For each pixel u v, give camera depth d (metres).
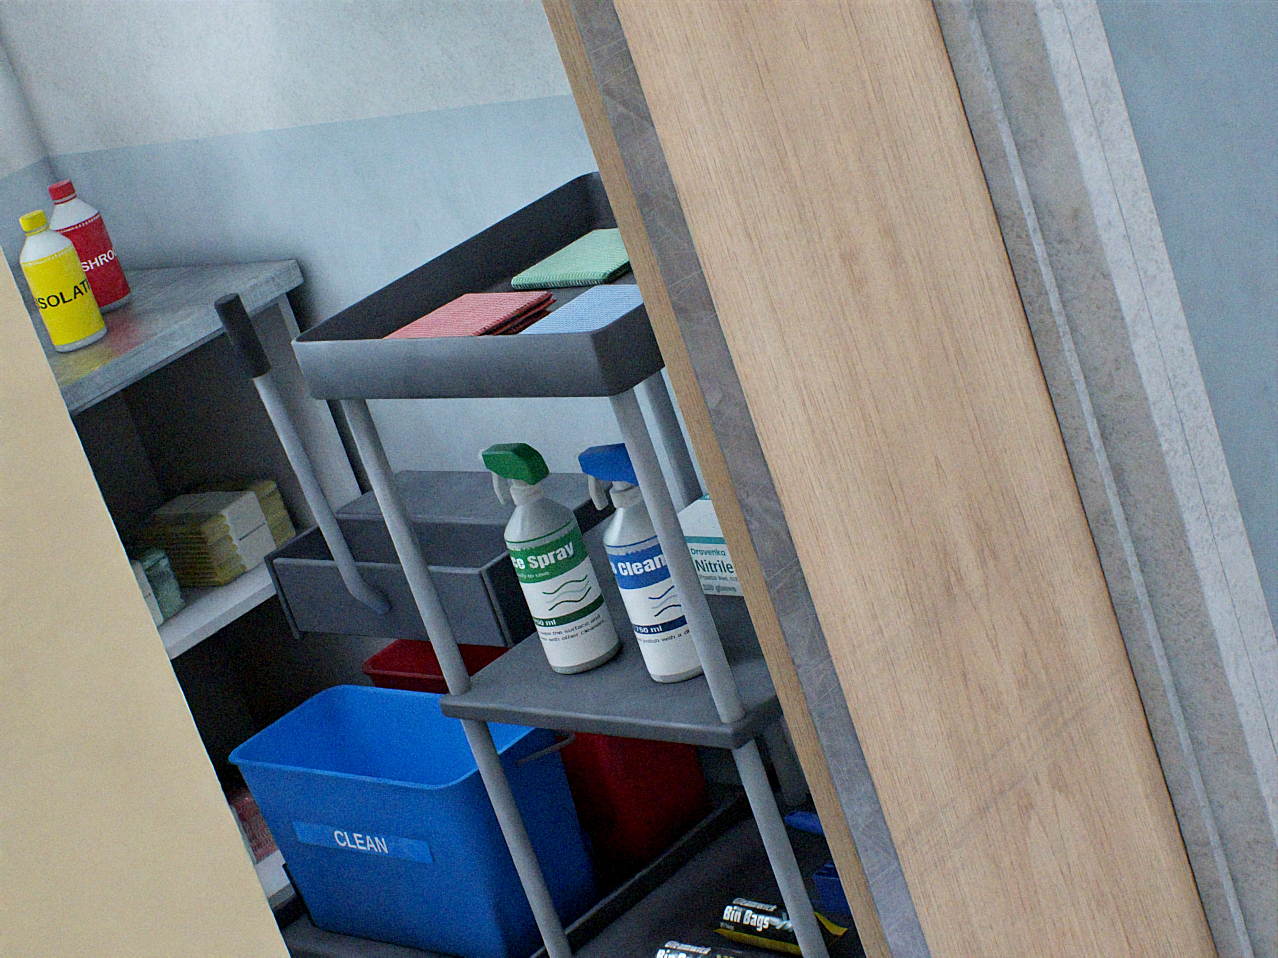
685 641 3.226
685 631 3.224
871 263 2.247
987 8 2.270
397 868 3.692
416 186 3.917
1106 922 2.443
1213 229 2.409
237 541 4.258
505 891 3.595
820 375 2.211
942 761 2.306
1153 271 2.337
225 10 4.025
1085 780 2.424
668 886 3.700
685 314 2.111
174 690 1.157
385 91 3.873
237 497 4.276
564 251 3.477
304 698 4.593
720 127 2.139
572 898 3.671
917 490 2.284
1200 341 2.399
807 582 2.204
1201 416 2.380
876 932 2.291
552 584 3.324
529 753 3.608
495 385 3.077
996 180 2.324
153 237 4.382
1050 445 2.390
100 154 4.379
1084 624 2.421
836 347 2.222
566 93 3.641
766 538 2.167
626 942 3.600
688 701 3.189
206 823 1.168
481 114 3.765
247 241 4.228
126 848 1.143
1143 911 2.476
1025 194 2.320
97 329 4.070
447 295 3.448
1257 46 2.447
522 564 3.328
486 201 3.834
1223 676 2.412
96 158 4.391
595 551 4.005
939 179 2.298
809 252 2.202
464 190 3.854
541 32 3.623
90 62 4.292
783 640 2.212
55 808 1.122
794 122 2.190
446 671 3.411
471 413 4.054
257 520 4.286
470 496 3.858
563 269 3.400
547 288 3.411
